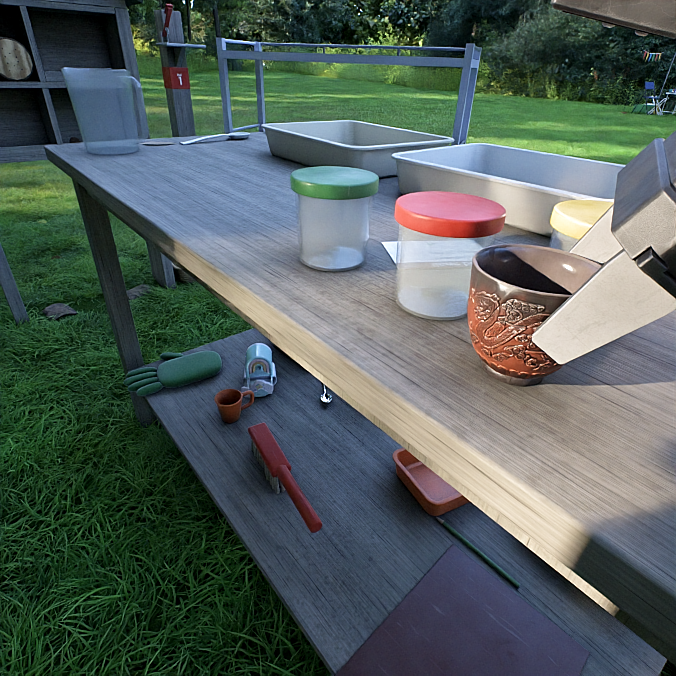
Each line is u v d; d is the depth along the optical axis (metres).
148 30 27.531
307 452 0.944
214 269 0.412
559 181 0.685
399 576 0.721
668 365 0.296
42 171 3.873
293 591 0.695
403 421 0.261
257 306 0.365
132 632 0.811
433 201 0.324
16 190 3.319
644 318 0.194
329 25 46.614
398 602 0.686
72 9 1.441
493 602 0.688
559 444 0.229
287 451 0.944
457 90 19.371
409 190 0.638
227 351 1.260
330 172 0.397
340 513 0.818
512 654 0.627
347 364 0.289
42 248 2.448
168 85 2.360
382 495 0.856
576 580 0.253
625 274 0.189
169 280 2.042
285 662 0.783
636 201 0.180
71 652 0.778
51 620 0.843
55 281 2.109
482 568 0.734
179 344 1.669
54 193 3.334
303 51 40.004
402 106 11.309
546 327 0.218
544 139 6.777
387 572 0.726
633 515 0.194
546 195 0.492
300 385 1.138
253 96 12.583
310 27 45.800
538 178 0.707
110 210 0.827
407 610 0.673
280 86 18.097
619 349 0.311
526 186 0.498
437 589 0.702
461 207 0.312
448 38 19.315
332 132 0.988
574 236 0.300
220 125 6.829
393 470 0.909
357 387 0.287
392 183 0.726
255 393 1.078
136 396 1.217
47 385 1.391
